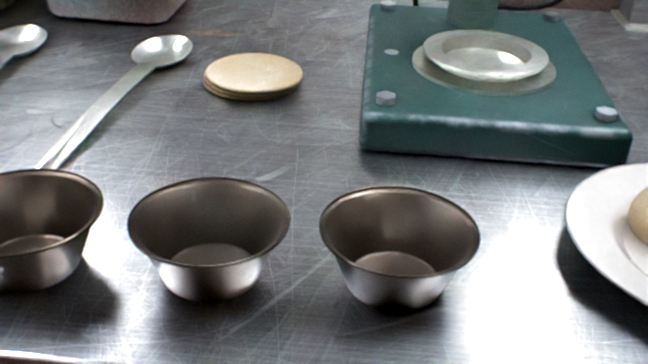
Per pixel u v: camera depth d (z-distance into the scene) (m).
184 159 0.603
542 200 0.572
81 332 0.427
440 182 0.589
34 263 0.433
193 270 0.424
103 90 0.708
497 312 0.458
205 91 0.716
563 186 0.592
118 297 0.455
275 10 0.932
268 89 0.694
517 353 0.428
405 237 0.501
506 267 0.497
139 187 0.563
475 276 0.488
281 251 0.502
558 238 0.529
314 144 0.634
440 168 0.608
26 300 0.449
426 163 0.614
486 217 0.548
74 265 0.467
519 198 0.573
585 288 0.482
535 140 0.606
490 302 0.466
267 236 0.481
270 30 0.869
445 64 0.662
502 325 0.448
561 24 0.820
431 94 0.644
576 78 0.689
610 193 0.553
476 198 0.570
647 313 0.463
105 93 0.676
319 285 0.473
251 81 0.707
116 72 0.746
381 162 0.612
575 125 0.605
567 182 0.597
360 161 0.612
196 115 0.671
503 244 0.520
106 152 0.607
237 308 0.451
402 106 0.621
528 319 0.453
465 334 0.440
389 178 0.591
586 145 0.605
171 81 0.733
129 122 0.654
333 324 0.442
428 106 0.623
